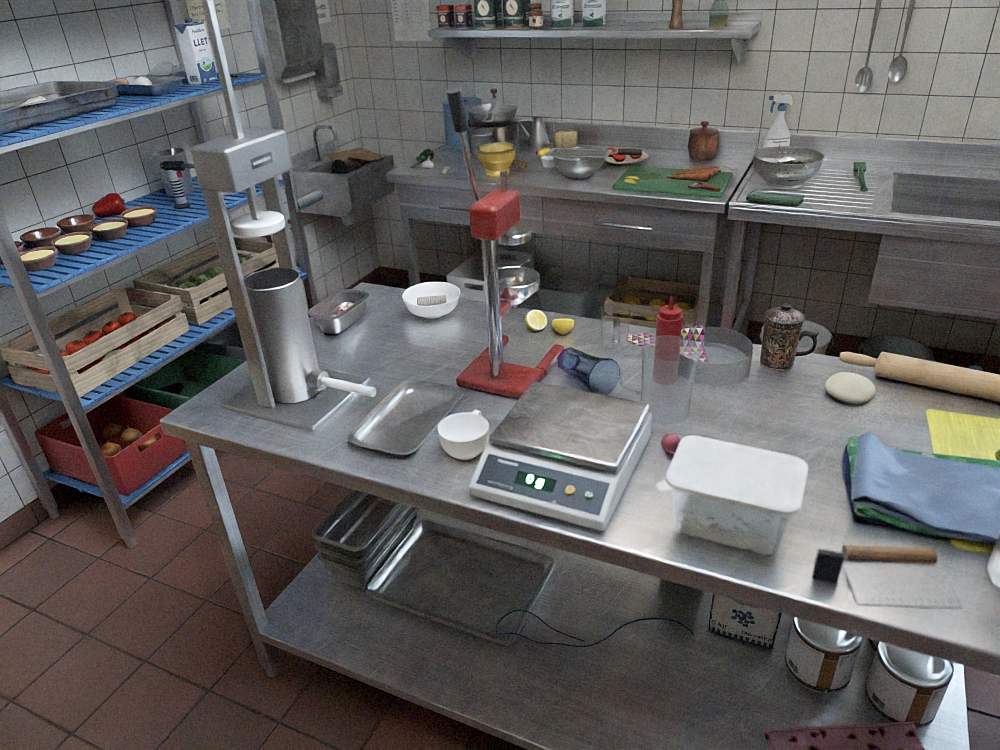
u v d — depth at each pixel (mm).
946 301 2578
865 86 2899
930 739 1652
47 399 2675
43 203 2529
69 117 2197
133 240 2447
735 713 1729
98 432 2862
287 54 3259
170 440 2685
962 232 2425
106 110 2266
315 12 3370
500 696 1797
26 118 2073
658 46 3193
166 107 2397
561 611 2012
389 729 1955
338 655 1923
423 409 1624
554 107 3520
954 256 2498
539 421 1406
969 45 2737
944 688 1614
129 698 2075
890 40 2832
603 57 3312
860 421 1508
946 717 1695
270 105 2825
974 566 1163
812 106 3055
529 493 1308
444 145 3654
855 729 1679
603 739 1689
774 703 1746
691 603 2014
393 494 1416
